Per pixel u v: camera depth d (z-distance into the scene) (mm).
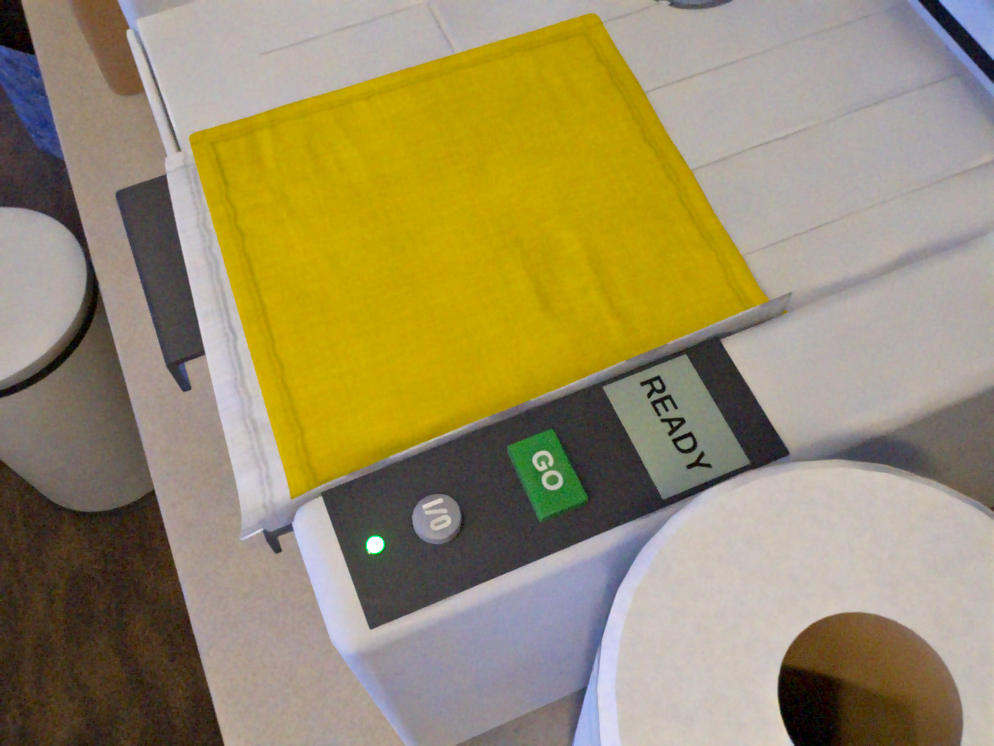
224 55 444
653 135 411
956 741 229
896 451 343
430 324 369
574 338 364
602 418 316
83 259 1224
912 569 245
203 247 392
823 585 244
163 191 416
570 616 355
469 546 298
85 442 1333
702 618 241
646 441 312
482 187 399
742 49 435
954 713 234
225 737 501
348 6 456
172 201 404
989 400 336
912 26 438
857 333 329
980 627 238
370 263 382
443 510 299
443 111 419
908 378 321
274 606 531
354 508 305
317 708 505
